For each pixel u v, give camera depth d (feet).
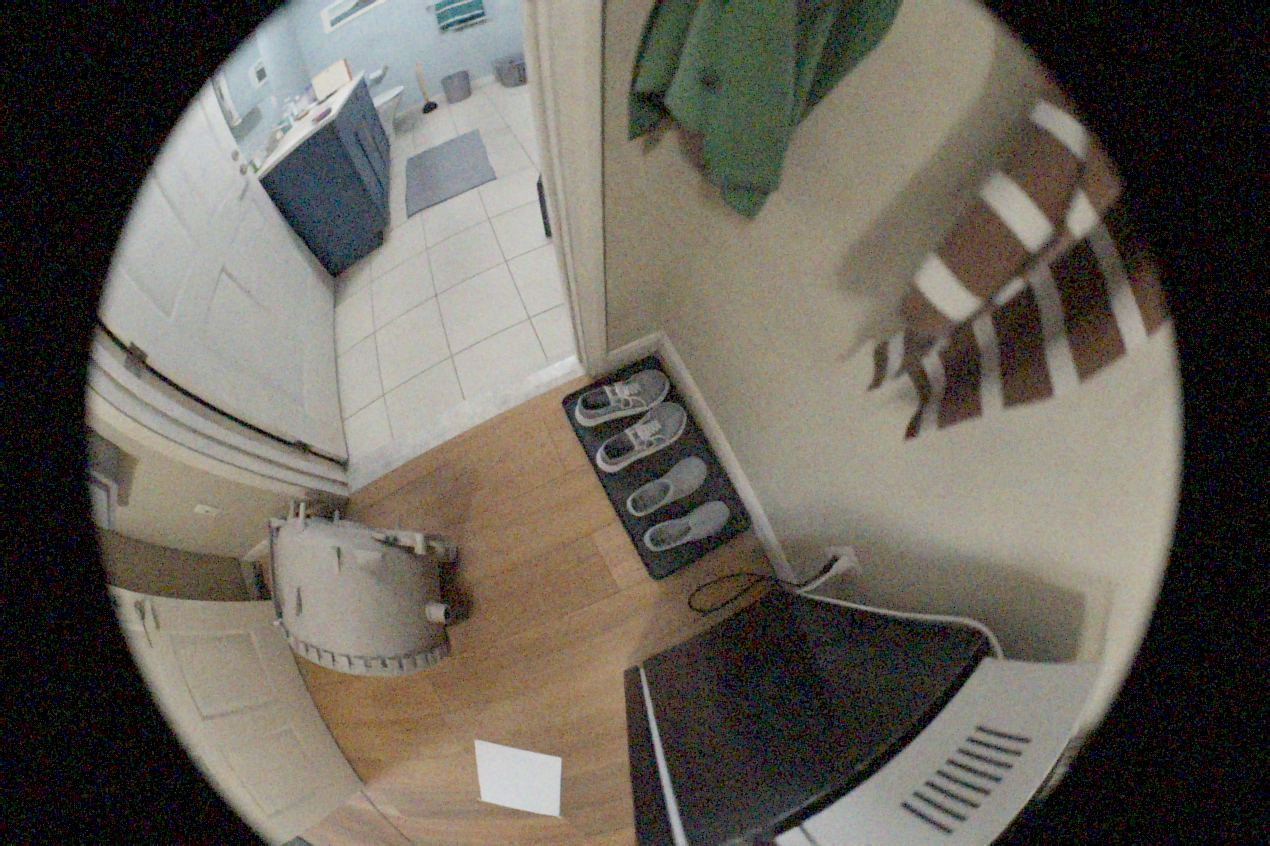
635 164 1.644
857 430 1.693
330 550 1.770
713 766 1.162
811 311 1.658
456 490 3.574
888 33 0.324
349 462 3.563
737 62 0.599
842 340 1.540
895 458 1.473
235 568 2.510
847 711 1.072
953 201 0.638
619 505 3.616
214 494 1.555
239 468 1.661
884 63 0.463
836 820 0.503
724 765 1.137
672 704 2.006
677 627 3.331
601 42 0.840
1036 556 0.657
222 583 2.062
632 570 3.467
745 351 2.474
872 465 1.665
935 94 0.397
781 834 0.599
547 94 1.078
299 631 1.523
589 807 2.607
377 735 2.602
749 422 2.893
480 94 6.002
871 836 0.319
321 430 3.108
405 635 2.060
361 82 2.692
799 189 1.280
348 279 4.262
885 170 0.824
